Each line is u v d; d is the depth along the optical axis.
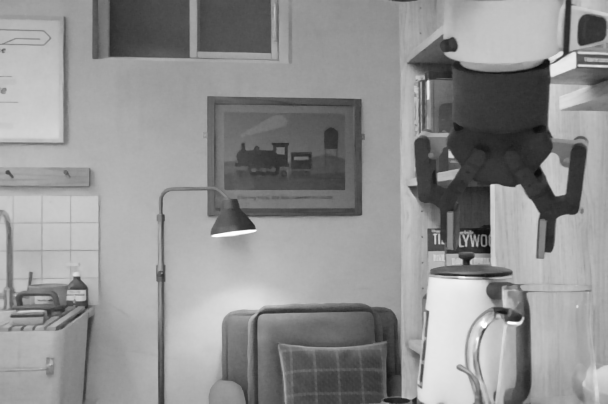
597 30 0.563
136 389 2.750
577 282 1.265
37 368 2.076
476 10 0.527
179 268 2.780
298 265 2.840
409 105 1.850
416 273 1.845
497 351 0.997
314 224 2.852
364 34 2.892
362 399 2.377
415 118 1.809
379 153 2.891
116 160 2.756
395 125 2.902
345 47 2.881
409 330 1.840
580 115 1.271
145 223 2.766
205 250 2.794
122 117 2.762
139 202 2.764
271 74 2.840
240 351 2.660
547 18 0.527
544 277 1.257
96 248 2.734
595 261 1.270
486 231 1.647
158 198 2.774
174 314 2.774
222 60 2.945
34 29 2.715
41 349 2.134
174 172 2.784
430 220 1.852
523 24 0.522
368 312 2.637
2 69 2.697
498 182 0.608
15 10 2.717
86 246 2.729
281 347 2.482
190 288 2.784
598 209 1.273
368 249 2.878
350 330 2.583
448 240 0.646
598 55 0.929
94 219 2.735
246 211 2.798
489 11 0.522
